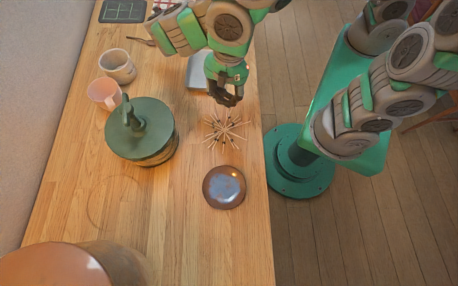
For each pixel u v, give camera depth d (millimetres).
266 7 269
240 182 619
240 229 583
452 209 1448
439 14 324
